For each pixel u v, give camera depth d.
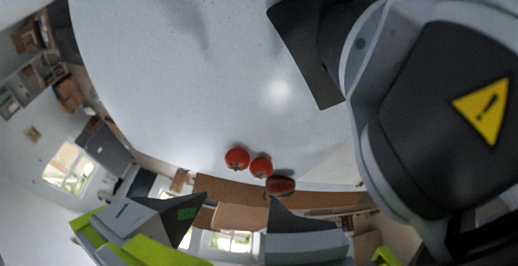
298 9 0.094
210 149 0.298
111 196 2.420
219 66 0.153
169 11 0.101
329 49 0.084
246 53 0.141
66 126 1.053
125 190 2.930
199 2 0.099
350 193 0.771
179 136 0.271
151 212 0.051
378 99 0.072
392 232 1.706
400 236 1.481
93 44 0.104
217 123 0.229
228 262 2.729
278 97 0.183
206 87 0.176
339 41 0.068
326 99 0.161
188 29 0.119
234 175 0.410
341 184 0.456
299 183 0.436
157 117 0.229
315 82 0.146
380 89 0.066
